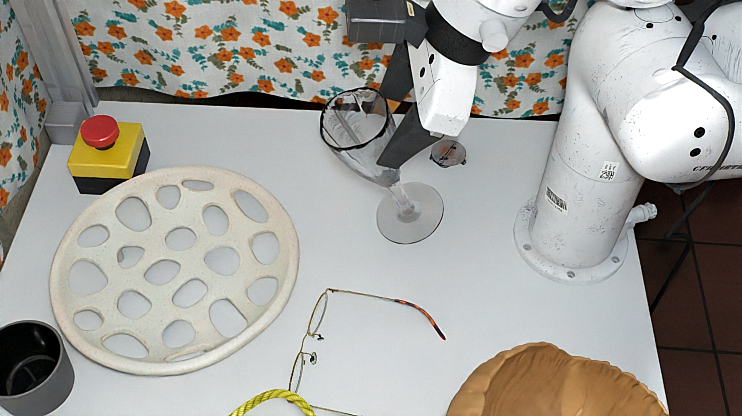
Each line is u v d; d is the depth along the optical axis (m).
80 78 0.928
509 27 0.569
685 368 1.721
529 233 0.863
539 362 0.699
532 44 0.894
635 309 0.821
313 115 0.985
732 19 0.655
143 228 0.874
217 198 0.858
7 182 0.881
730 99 0.570
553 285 0.837
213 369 0.771
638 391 0.668
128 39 0.945
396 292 0.828
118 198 0.838
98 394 0.753
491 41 0.557
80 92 0.931
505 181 0.924
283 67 0.961
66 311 0.749
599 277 0.832
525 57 0.909
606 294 0.831
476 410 0.613
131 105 0.990
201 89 0.988
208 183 0.915
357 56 0.939
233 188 0.853
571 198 0.758
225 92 1.003
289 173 0.926
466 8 0.559
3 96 0.845
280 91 0.997
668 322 1.791
